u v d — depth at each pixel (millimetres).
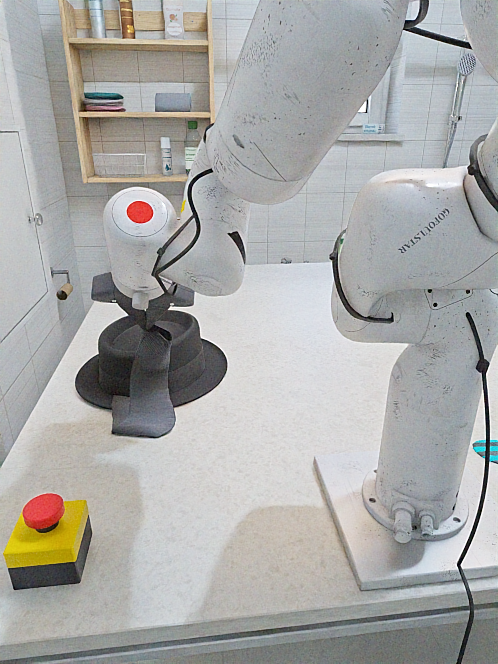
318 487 625
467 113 2334
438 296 427
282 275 1536
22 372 1158
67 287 1951
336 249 430
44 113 2001
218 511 586
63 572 483
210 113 2041
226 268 464
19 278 1161
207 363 946
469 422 488
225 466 664
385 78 2391
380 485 560
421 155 2392
